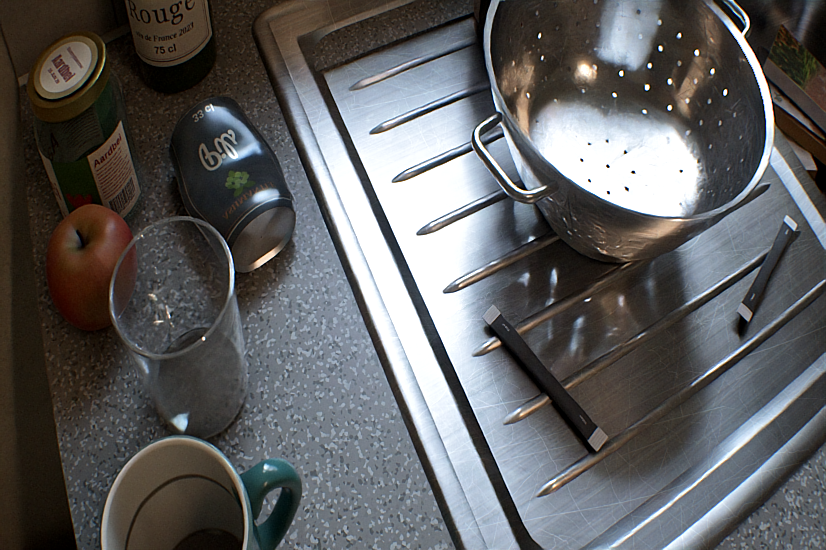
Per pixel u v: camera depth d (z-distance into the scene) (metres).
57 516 1.111
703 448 0.474
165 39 0.568
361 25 0.654
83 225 0.464
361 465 0.461
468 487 0.453
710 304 0.529
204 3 0.578
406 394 0.481
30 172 0.568
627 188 0.551
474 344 0.509
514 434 0.478
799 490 0.453
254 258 0.525
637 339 0.510
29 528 1.092
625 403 0.489
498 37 0.531
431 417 0.475
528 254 0.545
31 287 0.794
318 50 0.637
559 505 0.455
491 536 0.439
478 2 0.626
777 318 0.522
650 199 0.546
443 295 0.527
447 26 0.663
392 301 0.515
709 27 0.539
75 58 0.467
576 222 0.474
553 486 0.459
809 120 0.810
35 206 0.551
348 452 0.465
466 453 0.464
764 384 0.497
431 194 0.569
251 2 0.668
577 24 0.644
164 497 0.389
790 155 0.598
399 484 0.456
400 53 0.643
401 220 0.557
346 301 0.517
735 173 0.501
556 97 0.587
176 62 0.586
